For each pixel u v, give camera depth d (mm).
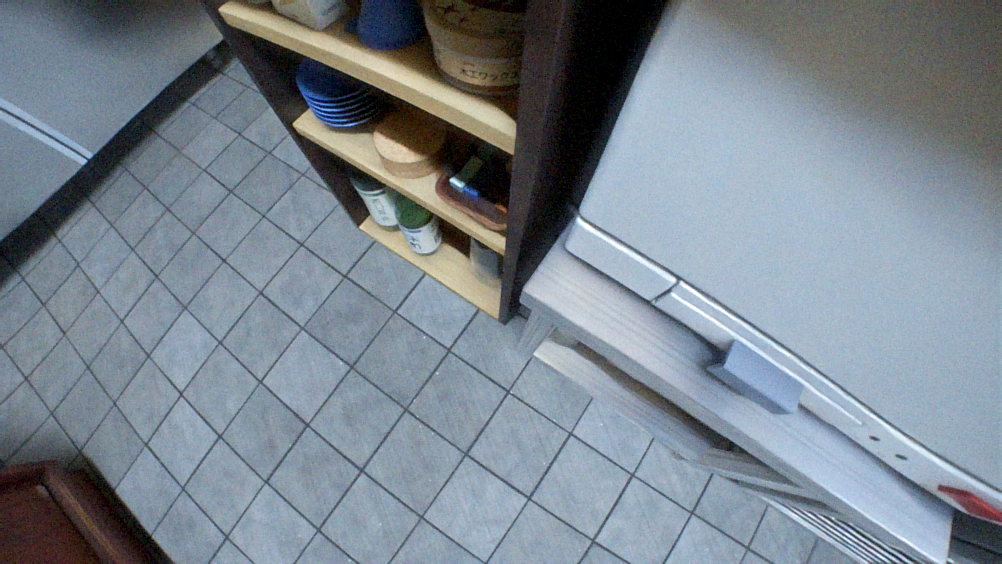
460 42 197
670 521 652
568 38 148
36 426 702
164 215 878
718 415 280
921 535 243
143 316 789
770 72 105
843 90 94
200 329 777
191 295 804
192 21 838
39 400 722
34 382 735
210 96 1015
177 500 662
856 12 78
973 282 110
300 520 657
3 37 605
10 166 690
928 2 71
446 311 788
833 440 270
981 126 81
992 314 115
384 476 685
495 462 693
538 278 317
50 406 717
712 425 305
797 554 618
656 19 275
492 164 420
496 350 760
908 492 253
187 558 625
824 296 168
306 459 695
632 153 178
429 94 237
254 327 779
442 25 195
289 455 697
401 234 734
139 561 592
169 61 852
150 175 923
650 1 224
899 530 245
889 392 185
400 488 678
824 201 129
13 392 729
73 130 748
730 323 246
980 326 121
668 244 220
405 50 252
